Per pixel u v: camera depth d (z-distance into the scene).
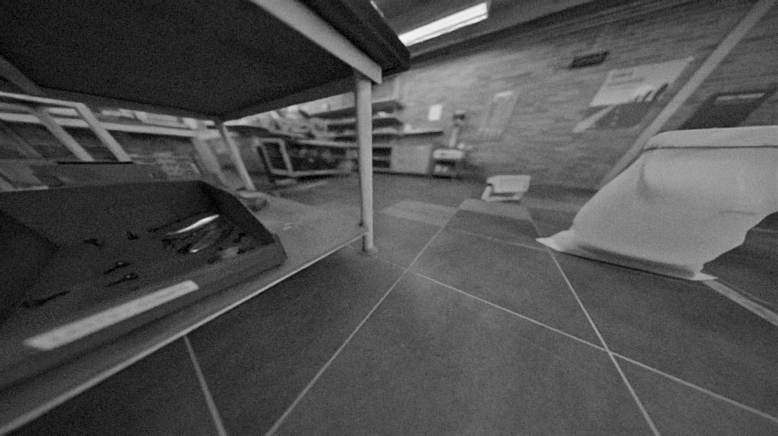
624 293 0.498
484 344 0.348
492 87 2.612
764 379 0.304
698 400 0.274
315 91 0.475
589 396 0.274
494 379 0.292
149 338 0.215
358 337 0.354
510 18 2.061
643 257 0.535
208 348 0.326
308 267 0.571
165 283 0.220
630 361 0.325
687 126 1.901
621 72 1.966
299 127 2.325
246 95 0.566
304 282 0.503
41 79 0.485
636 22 1.784
